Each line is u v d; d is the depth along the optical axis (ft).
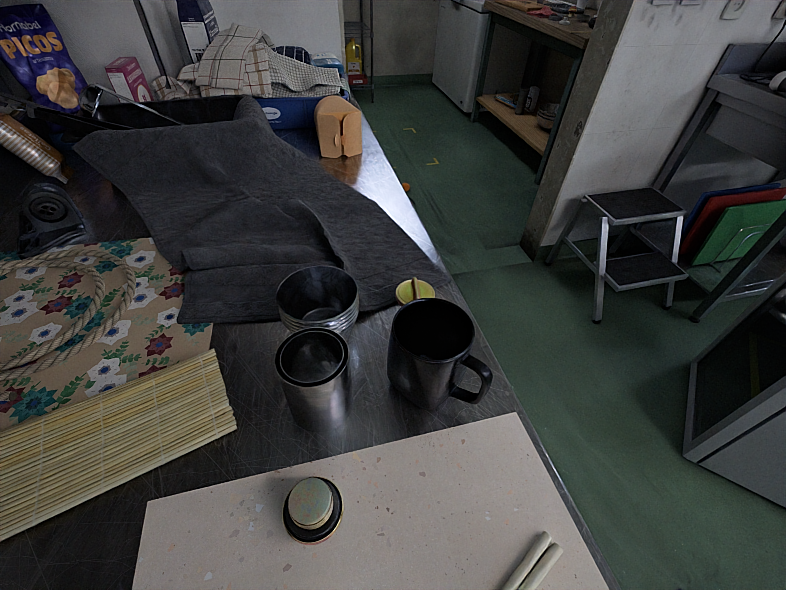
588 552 1.062
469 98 11.173
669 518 3.863
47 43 2.423
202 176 2.317
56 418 1.253
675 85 4.931
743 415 3.552
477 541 1.073
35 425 1.234
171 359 1.472
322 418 1.221
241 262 1.779
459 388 1.312
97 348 1.498
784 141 4.461
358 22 11.902
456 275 6.405
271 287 1.754
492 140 10.390
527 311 5.860
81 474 1.144
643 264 5.618
